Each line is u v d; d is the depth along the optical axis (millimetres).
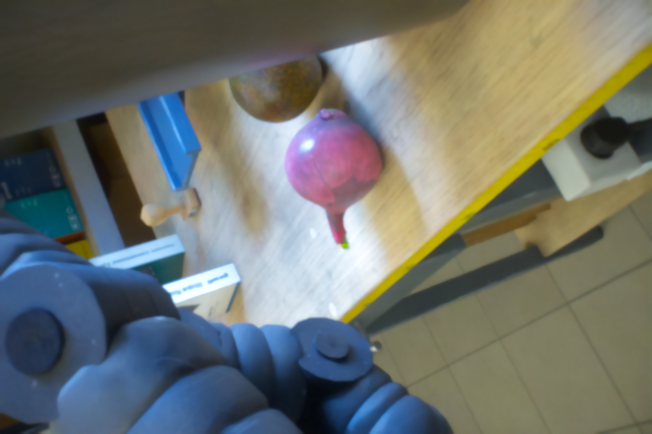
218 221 919
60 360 60
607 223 1477
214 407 58
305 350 91
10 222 71
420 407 89
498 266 1364
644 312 1458
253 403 63
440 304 1287
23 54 248
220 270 902
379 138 537
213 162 873
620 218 1445
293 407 89
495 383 1970
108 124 1450
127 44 274
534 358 1797
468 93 437
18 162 1359
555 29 366
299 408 89
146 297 68
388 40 493
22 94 267
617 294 1506
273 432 60
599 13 341
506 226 1360
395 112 509
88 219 1268
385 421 87
